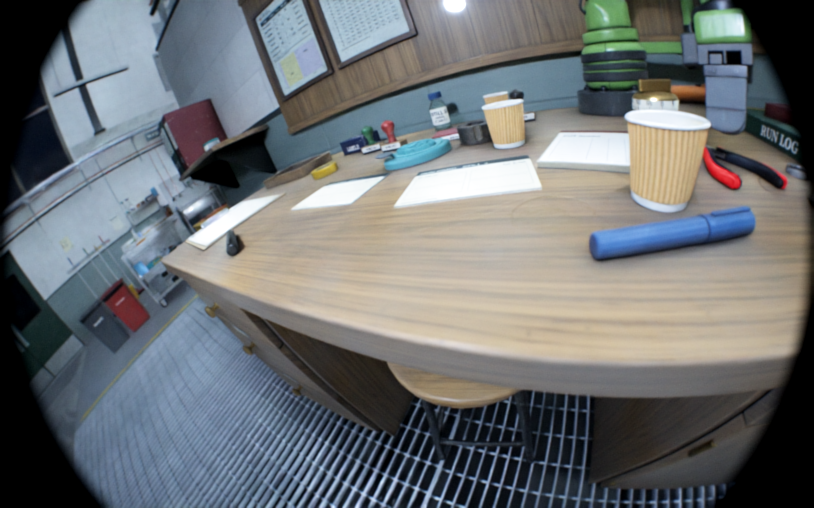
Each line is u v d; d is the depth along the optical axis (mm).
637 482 274
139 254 3130
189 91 1059
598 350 83
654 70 374
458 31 515
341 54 659
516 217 185
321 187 479
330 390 558
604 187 180
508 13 441
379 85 688
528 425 444
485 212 205
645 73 303
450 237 190
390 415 767
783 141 101
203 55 864
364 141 693
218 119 1086
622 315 90
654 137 110
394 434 785
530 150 307
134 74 2879
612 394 88
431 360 129
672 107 212
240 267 273
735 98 92
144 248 3235
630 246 107
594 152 227
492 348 104
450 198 244
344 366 594
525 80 546
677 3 238
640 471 244
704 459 139
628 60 298
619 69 317
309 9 580
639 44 281
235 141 859
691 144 94
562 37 426
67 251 2179
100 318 1718
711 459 133
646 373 72
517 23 449
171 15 746
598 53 326
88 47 1833
